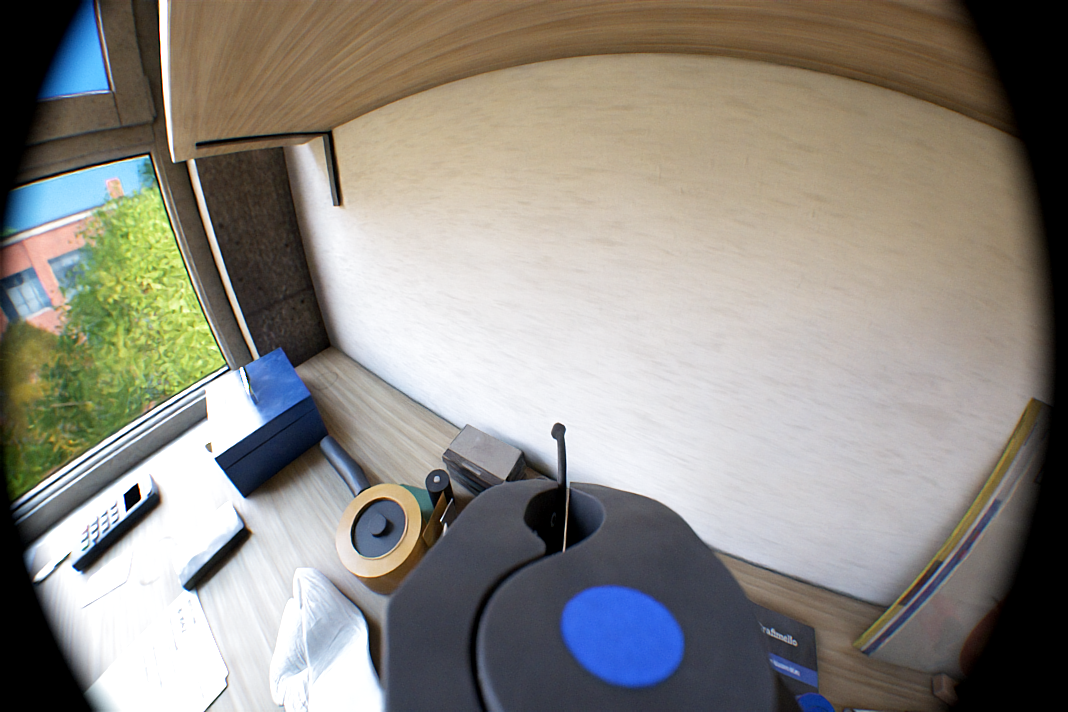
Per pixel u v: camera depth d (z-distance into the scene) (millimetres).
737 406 231
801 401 195
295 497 344
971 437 104
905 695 107
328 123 320
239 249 461
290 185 527
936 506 133
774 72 124
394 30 129
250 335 533
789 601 229
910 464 144
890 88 83
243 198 441
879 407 153
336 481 378
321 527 316
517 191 265
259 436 337
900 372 136
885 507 167
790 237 160
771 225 165
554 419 367
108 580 159
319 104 233
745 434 236
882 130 98
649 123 183
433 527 308
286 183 518
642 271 235
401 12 112
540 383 354
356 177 384
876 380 150
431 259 367
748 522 268
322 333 706
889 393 145
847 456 181
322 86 189
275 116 228
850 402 168
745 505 263
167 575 202
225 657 166
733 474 259
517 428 416
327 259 544
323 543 299
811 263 157
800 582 243
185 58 80
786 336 186
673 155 184
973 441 103
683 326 234
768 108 136
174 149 199
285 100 194
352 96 234
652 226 215
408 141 305
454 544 51
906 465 147
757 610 223
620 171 210
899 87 77
